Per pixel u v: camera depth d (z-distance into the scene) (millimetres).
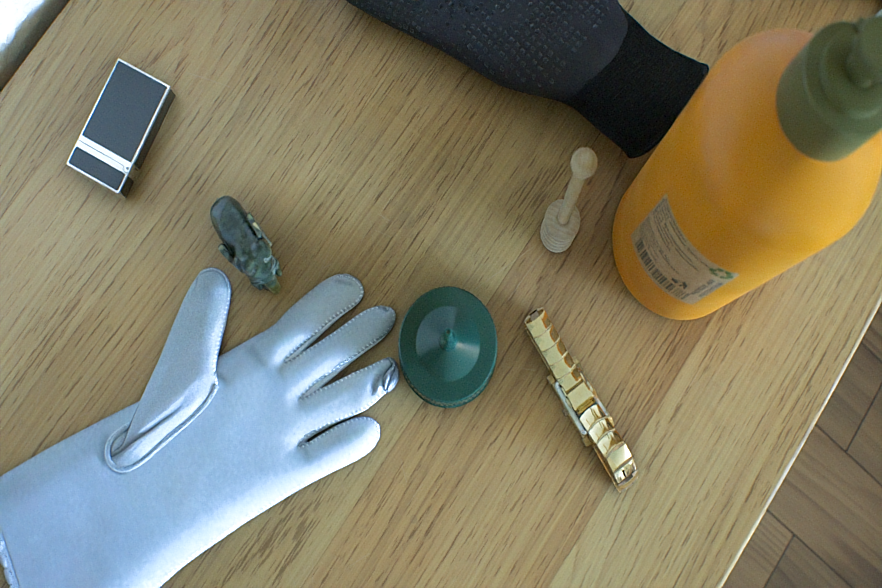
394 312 475
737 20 507
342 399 462
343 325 471
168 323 477
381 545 455
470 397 454
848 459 1309
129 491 452
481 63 479
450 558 454
